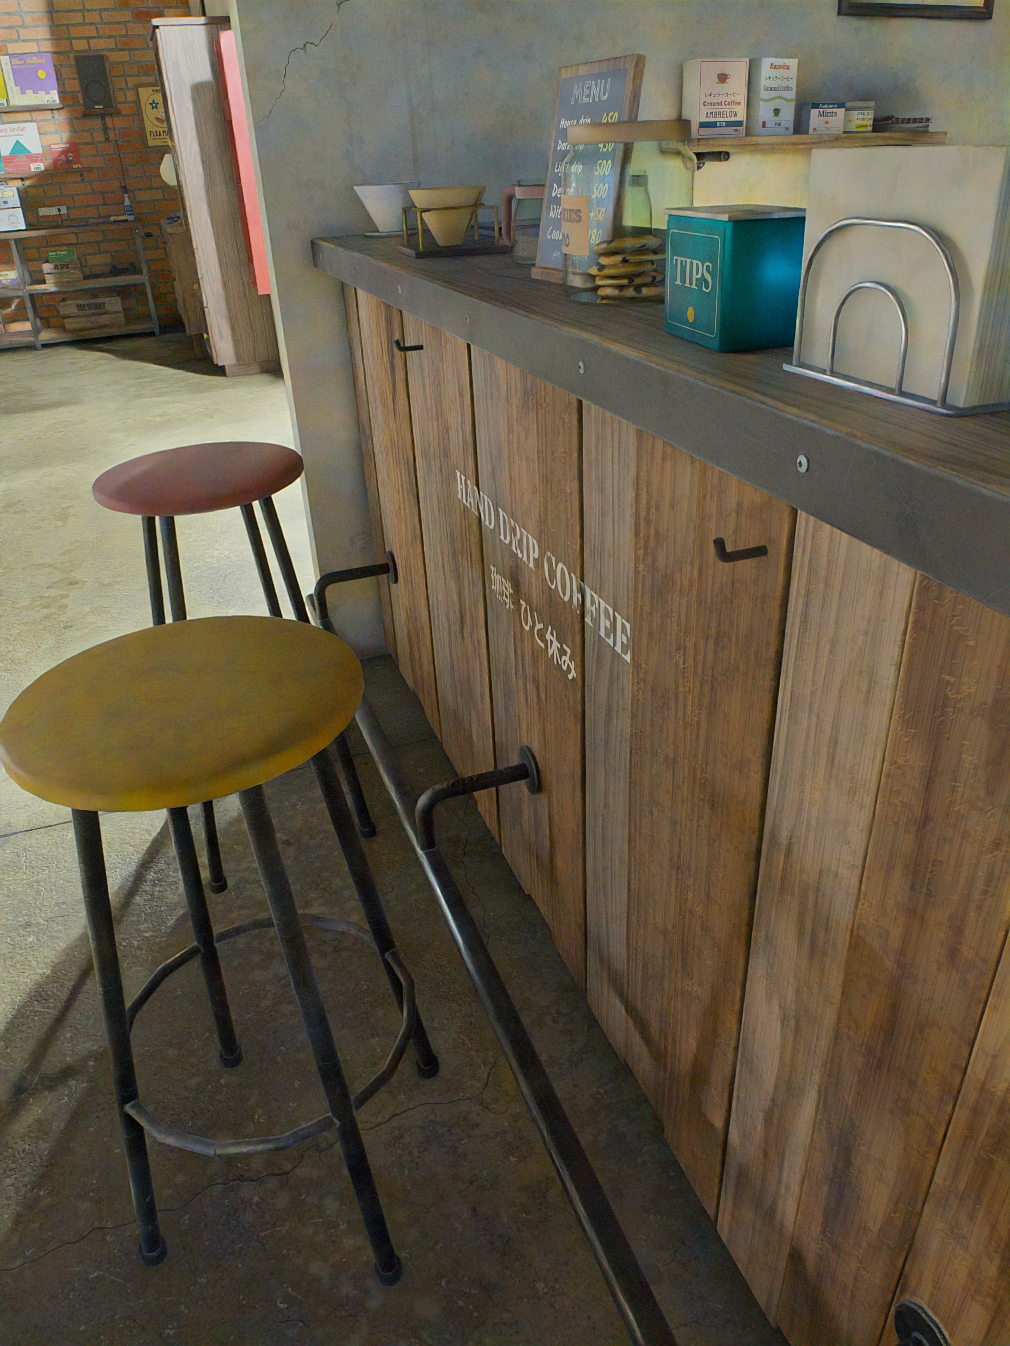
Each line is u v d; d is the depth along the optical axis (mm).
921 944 590
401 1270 1016
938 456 440
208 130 4748
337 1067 896
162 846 1690
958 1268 614
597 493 924
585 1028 1302
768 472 554
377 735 1573
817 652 636
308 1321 980
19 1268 1037
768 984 799
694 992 941
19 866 1656
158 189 6749
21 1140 1180
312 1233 1065
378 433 1853
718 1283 996
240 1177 1128
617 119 937
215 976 1165
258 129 1714
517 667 1290
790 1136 816
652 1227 1054
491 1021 1062
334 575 1938
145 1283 1020
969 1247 599
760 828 758
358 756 1915
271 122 1716
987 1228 578
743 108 1883
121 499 1310
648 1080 1132
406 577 1873
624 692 964
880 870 616
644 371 671
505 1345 953
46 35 6108
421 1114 1195
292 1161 1145
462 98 1805
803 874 711
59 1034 1328
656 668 876
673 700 856
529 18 1780
